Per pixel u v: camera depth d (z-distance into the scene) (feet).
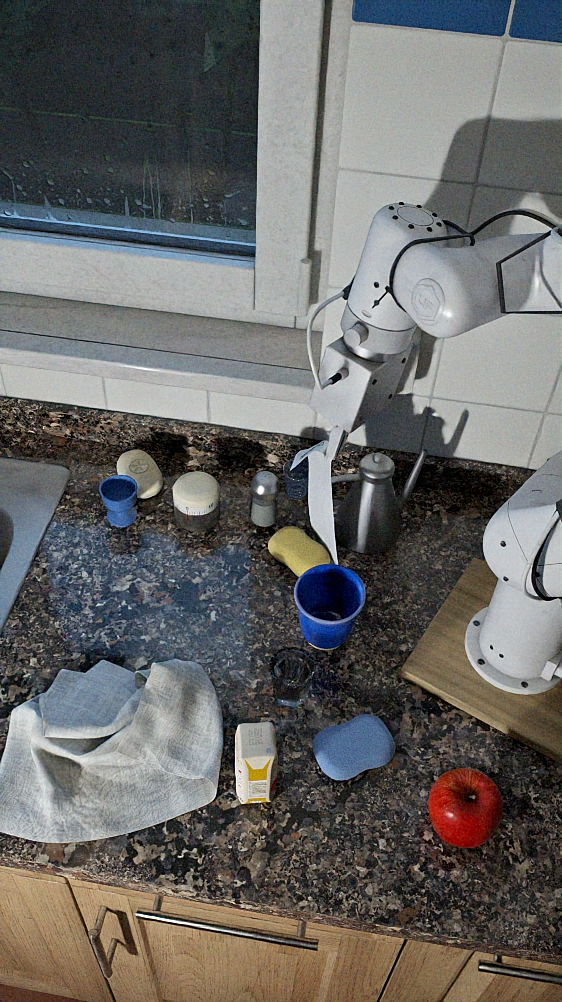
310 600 3.591
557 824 3.126
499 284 2.646
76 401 4.235
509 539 2.675
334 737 3.241
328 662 3.539
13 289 4.163
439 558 3.917
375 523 3.814
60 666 3.479
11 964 4.572
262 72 3.189
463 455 4.096
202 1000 4.481
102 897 3.530
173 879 2.951
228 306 3.955
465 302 2.582
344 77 3.227
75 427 4.269
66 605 3.674
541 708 3.378
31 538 3.887
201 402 4.114
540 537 2.519
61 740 3.156
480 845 3.067
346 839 3.064
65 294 4.137
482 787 2.980
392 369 3.139
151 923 3.749
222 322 4.076
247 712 3.377
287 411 4.071
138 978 4.350
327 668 3.520
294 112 3.277
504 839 3.084
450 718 3.392
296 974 3.900
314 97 3.226
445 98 2.954
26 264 3.960
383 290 2.830
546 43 2.781
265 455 4.205
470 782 2.996
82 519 3.989
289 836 3.064
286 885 2.952
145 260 3.848
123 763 3.214
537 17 2.731
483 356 3.682
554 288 2.742
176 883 2.943
